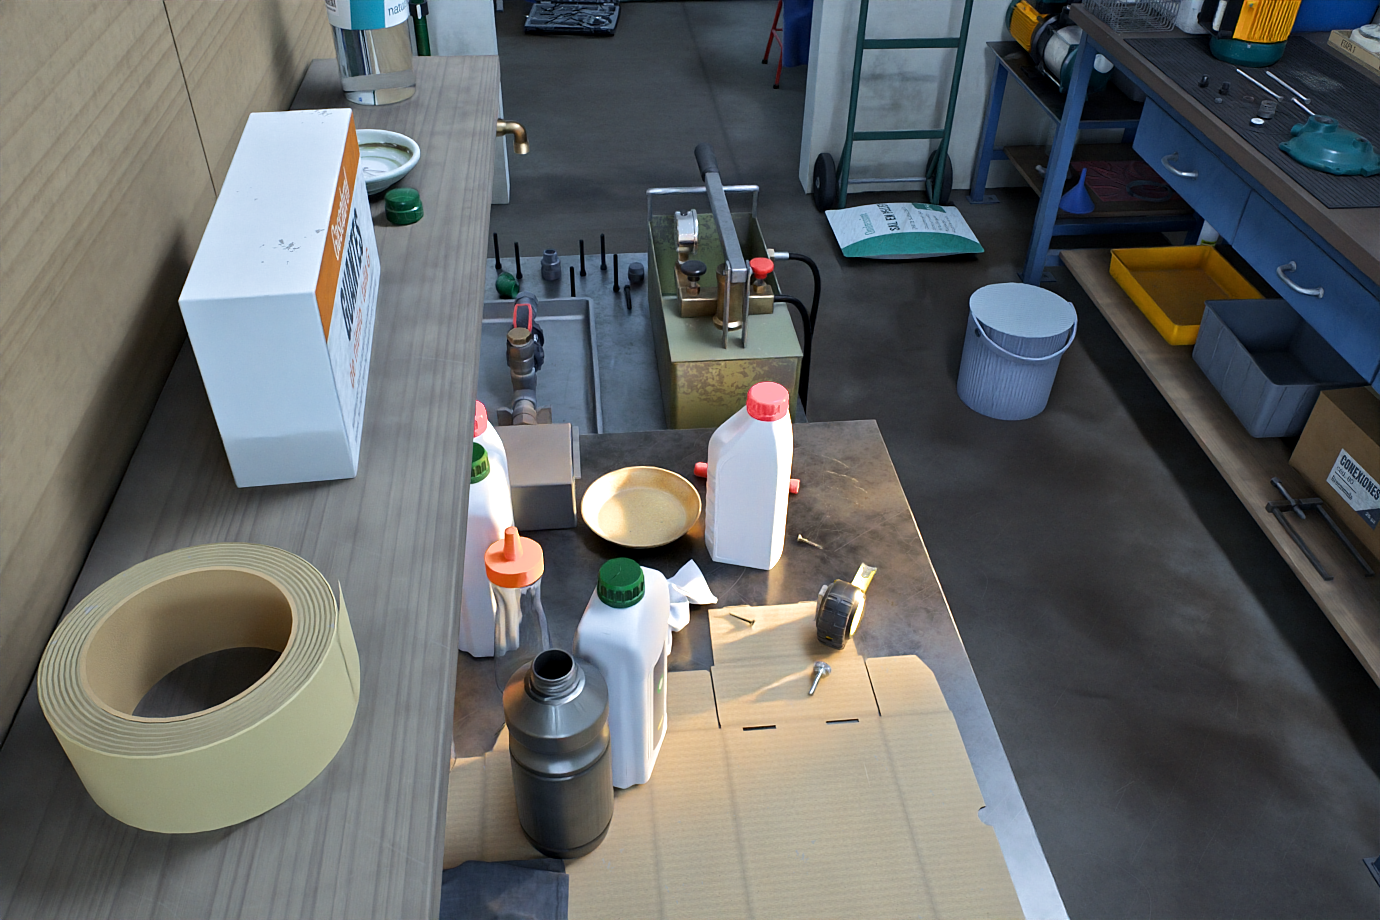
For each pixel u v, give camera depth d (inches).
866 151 154.29
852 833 40.64
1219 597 96.87
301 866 15.93
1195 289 121.31
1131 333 114.37
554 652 35.70
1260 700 88.06
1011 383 113.51
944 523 103.84
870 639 48.17
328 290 21.30
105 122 23.06
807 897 38.66
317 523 21.59
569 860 39.62
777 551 51.13
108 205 23.01
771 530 49.74
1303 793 81.36
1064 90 127.94
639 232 147.83
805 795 41.87
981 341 112.86
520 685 35.64
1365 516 89.45
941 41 136.14
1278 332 110.16
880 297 135.69
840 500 55.29
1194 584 98.08
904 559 52.08
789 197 156.70
